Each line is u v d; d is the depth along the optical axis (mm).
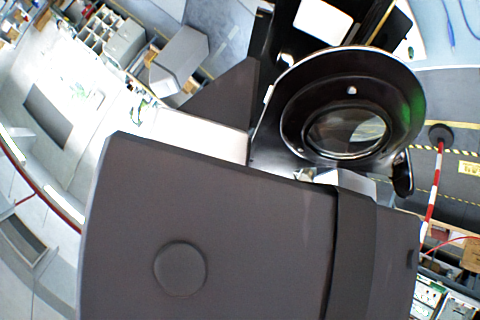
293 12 66
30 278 644
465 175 628
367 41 56
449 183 861
